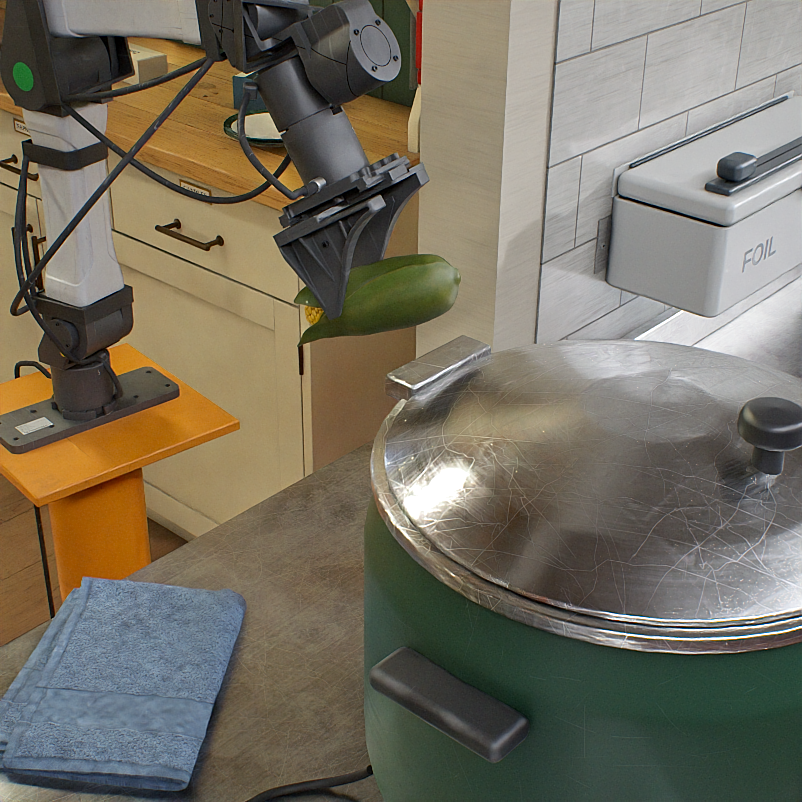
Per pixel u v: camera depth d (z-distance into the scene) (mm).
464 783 734
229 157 2181
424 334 1362
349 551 1230
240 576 1195
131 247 2411
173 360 2464
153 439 1378
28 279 1104
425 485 733
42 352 1356
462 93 1212
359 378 2299
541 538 681
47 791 967
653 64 1346
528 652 673
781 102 1578
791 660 664
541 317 1347
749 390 793
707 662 654
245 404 2361
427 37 1216
